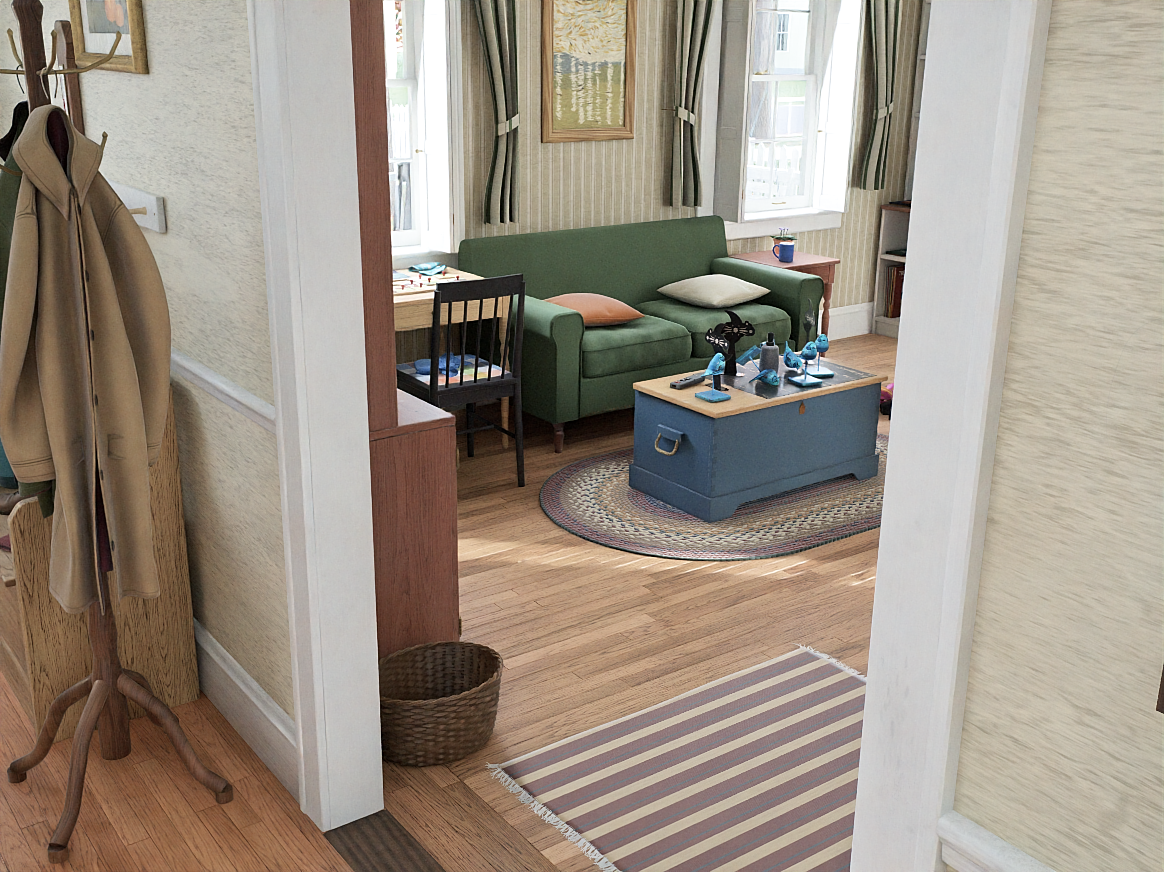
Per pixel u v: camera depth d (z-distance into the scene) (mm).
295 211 2429
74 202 2433
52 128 2459
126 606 3219
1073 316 1104
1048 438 1146
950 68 1141
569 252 6010
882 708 1349
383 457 3154
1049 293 1119
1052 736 1200
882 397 6111
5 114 4207
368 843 2810
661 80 6311
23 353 2482
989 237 1132
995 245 1128
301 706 2827
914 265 1212
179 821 2891
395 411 3140
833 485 5078
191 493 3283
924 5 7253
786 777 3076
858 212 7436
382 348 3071
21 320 2446
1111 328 1077
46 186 2447
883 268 7631
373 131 2911
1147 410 1063
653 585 4151
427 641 3387
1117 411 1086
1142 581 1095
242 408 2828
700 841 2828
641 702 3422
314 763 2820
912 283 1217
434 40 5387
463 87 5654
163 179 3028
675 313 5930
